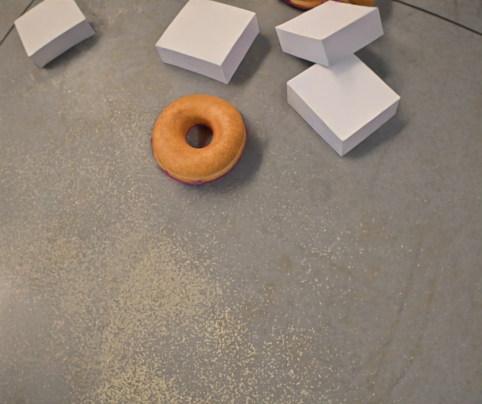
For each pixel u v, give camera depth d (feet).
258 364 1.465
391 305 1.510
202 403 1.431
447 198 1.623
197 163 1.564
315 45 1.611
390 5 1.940
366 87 1.657
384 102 1.634
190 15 1.802
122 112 1.797
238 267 1.577
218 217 1.637
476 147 1.687
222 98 1.795
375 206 1.626
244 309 1.530
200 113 1.650
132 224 1.642
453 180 1.645
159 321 1.527
